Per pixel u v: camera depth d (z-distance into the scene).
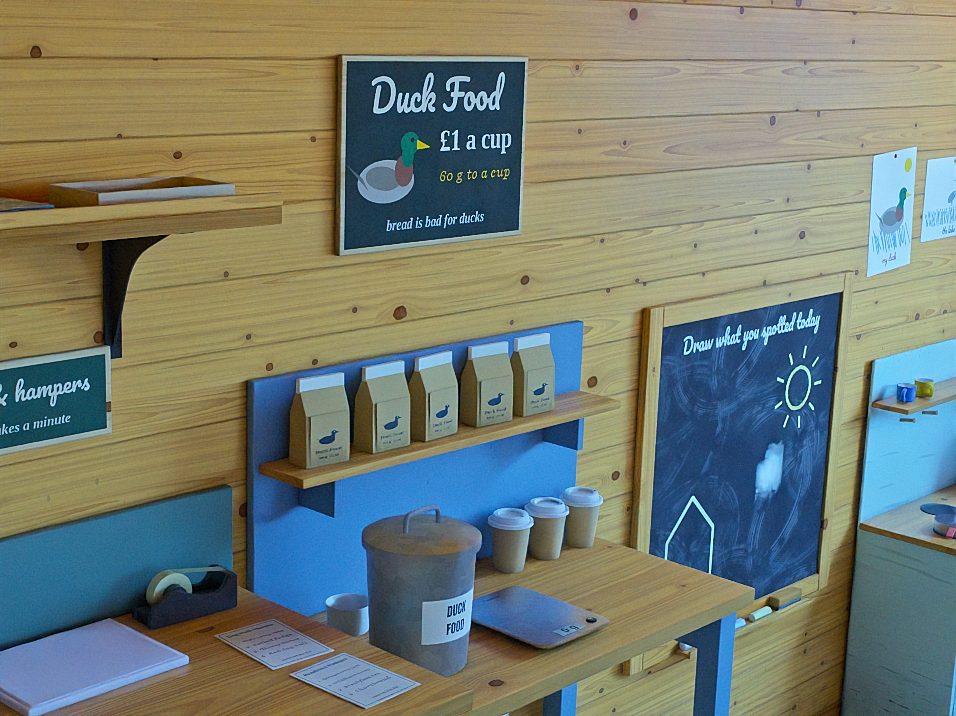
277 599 2.508
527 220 2.824
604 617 2.562
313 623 2.285
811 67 3.426
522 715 3.076
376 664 2.149
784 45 3.333
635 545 3.226
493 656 2.435
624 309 3.084
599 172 2.951
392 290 2.605
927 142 3.875
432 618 2.313
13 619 2.152
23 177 2.067
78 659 2.101
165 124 2.216
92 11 2.099
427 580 2.295
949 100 3.920
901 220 3.845
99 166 2.149
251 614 2.310
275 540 2.483
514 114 2.727
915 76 3.772
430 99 2.571
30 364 2.109
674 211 3.148
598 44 2.882
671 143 3.101
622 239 3.039
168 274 2.266
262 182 2.363
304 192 2.427
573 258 2.939
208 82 2.258
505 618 2.543
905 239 3.877
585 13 2.840
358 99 2.456
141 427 2.279
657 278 3.147
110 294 2.192
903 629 3.886
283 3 2.332
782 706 3.844
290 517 2.497
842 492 3.874
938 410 4.140
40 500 2.175
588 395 2.941
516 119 2.733
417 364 2.565
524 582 2.757
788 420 3.594
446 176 2.631
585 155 2.912
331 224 2.480
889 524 3.917
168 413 2.311
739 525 3.519
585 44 2.855
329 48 2.412
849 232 3.673
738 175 3.293
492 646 2.474
